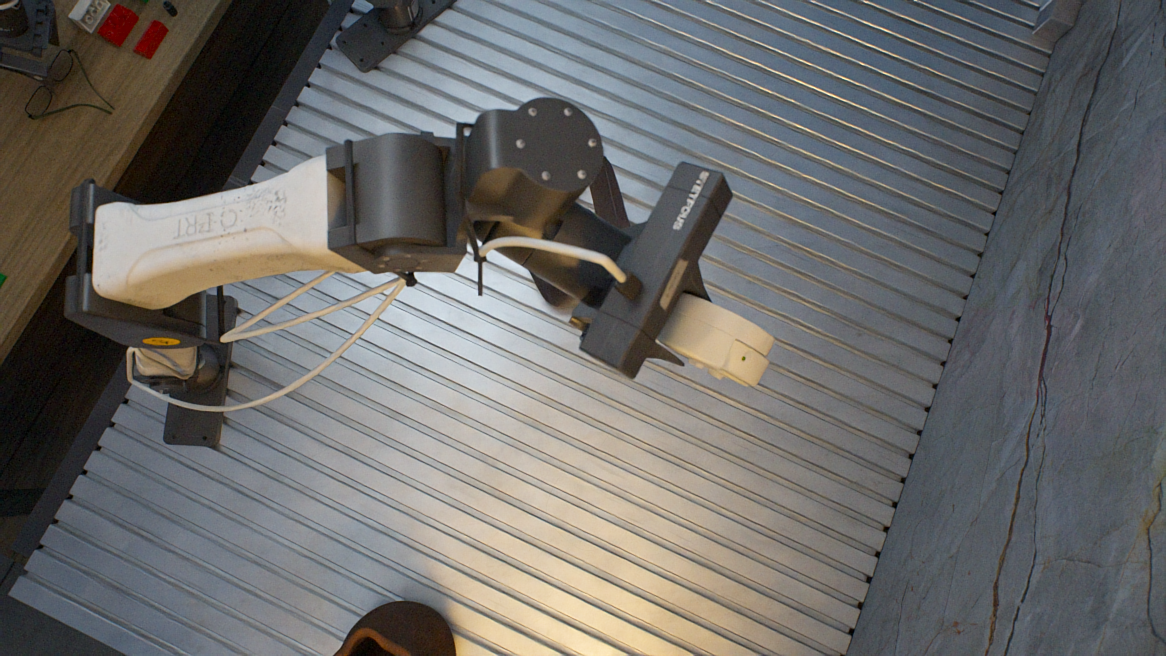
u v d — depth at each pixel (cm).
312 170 39.7
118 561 80.7
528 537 82.8
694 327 48.2
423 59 94.1
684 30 95.2
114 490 82.9
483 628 79.5
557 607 80.1
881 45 95.0
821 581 80.8
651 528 81.9
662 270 35.5
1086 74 83.3
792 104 93.8
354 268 42.3
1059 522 56.0
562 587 81.7
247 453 83.3
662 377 85.5
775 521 82.2
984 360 77.5
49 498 82.4
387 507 82.2
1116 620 47.3
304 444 83.6
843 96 93.4
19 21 90.2
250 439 83.6
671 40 94.9
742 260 88.6
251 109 188.1
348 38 93.5
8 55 93.5
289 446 83.5
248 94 189.0
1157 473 49.1
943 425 80.2
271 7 194.5
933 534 72.6
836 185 90.8
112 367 173.6
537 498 82.5
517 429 84.1
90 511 82.0
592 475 83.1
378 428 84.0
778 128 92.4
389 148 38.7
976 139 92.3
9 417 171.0
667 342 49.6
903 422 84.9
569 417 84.5
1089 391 59.1
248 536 81.4
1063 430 60.2
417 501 82.3
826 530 83.2
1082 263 67.8
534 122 35.0
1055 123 85.3
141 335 48.9
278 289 87.4
